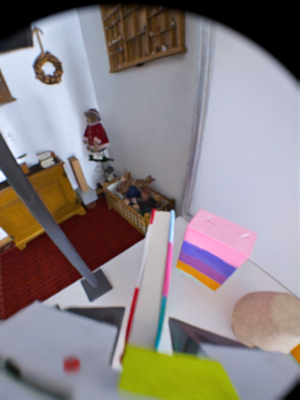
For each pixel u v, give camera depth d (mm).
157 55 614
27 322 50
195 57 527
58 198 1481
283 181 187
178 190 1173
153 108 917
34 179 1253
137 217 1232
